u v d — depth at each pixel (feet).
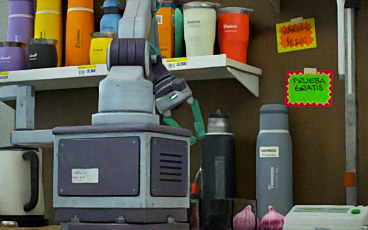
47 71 8.484
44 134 5.646
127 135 5.211
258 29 8.347
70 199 5.360
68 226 5.270
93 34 8.353
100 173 5.265
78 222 5.317
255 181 8.231
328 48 8.015
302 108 8.080
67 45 8.942
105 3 8.837
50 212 9.255
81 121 9.174
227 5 8.517
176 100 7.218
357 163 7.295
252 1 8.400
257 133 8.262
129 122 5.366
